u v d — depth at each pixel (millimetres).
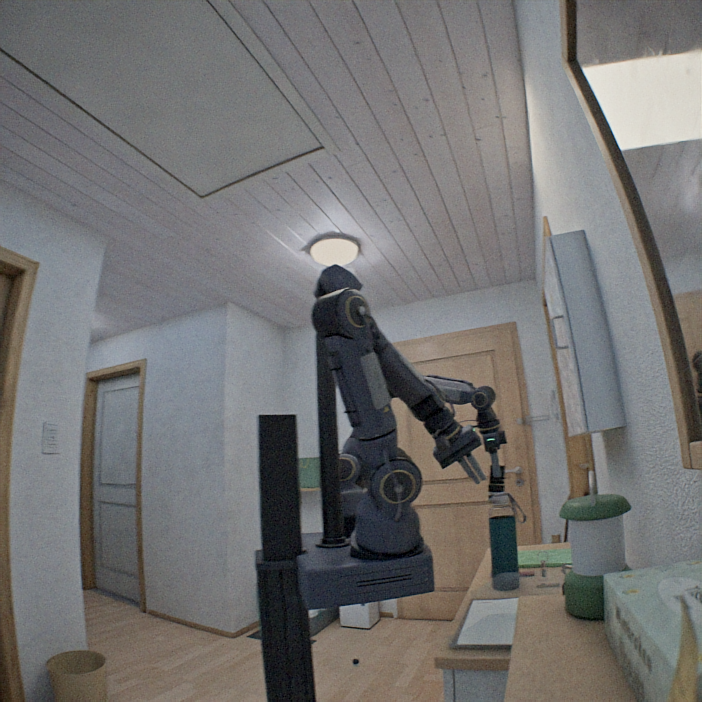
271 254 2371
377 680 1781
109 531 3136
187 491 2733
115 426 3372
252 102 1293
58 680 1101
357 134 1502
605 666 278
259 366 3235
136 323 3241
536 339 2811
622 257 677
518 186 1854
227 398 2807
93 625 2237
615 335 833
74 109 1142
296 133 1469
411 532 774
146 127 1317
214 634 2369
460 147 1594
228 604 2401
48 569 1375
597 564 401
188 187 1700
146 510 2855
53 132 1222
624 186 526
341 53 1133
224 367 2846
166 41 993
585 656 305
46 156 1327
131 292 2660
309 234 2196
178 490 2768
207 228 2037
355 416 764
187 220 1944
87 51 949
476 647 580
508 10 978
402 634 2379
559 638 355
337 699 1602
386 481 756
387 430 768
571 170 931
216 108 1294
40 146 1268
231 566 2492
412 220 2126
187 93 1206
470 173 1761
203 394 2868
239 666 1925
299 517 873
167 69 1094
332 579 703
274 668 743
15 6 721
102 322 3137
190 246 2187
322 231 2177
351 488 1111
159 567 2689
